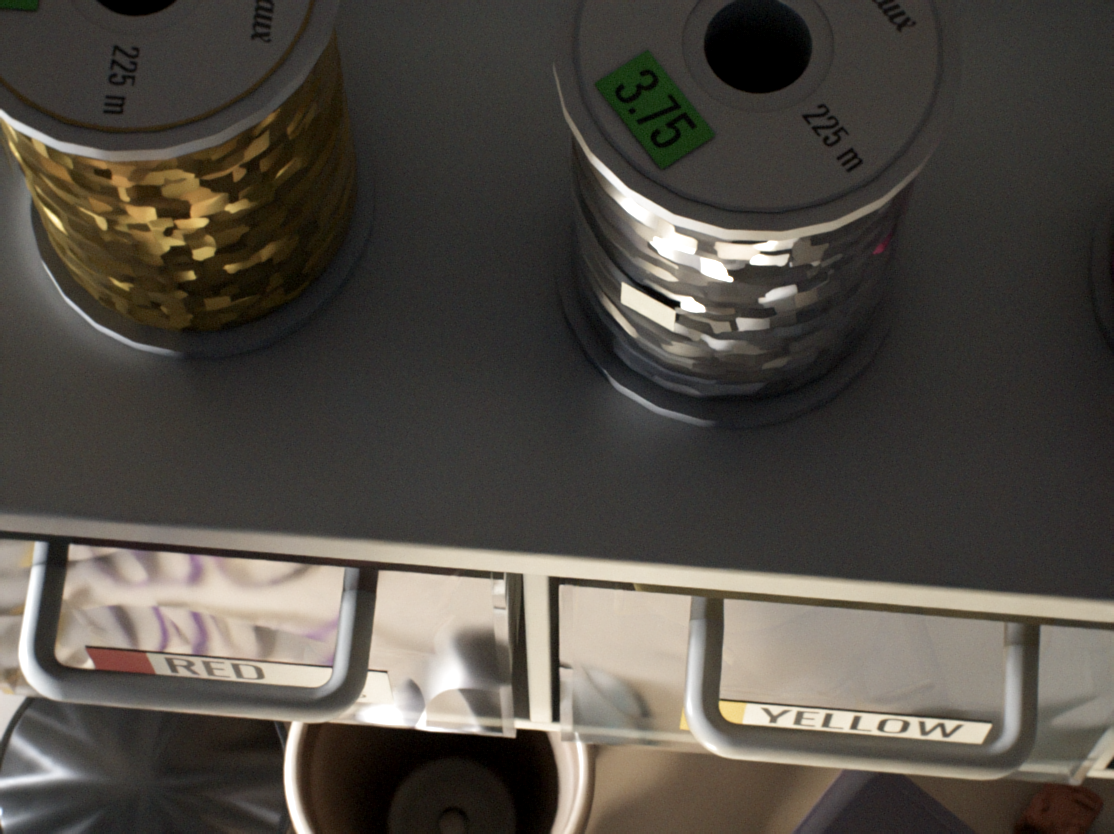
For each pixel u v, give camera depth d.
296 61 0.507
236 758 1.097
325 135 0.550
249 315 0.587
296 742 1.022
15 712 1.104
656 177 0.499
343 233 0.593
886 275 0.568
